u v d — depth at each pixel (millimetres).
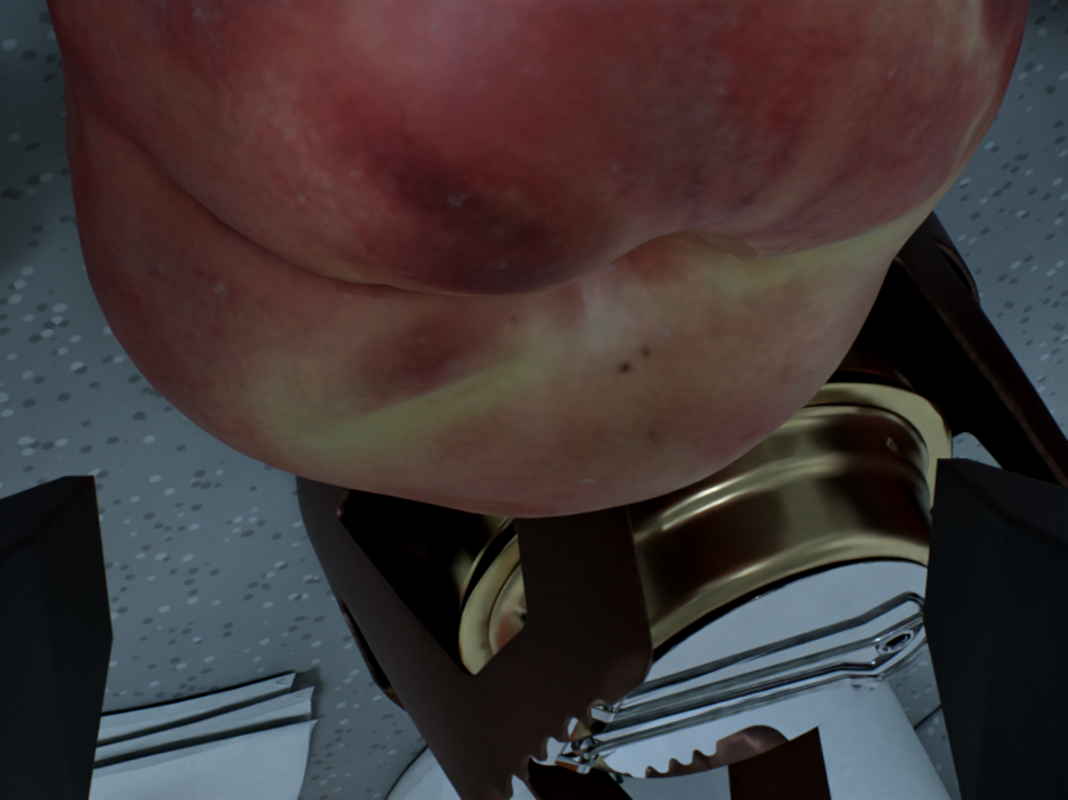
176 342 188
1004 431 328
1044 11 305
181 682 361
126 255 188
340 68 156
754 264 186
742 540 281
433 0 153
